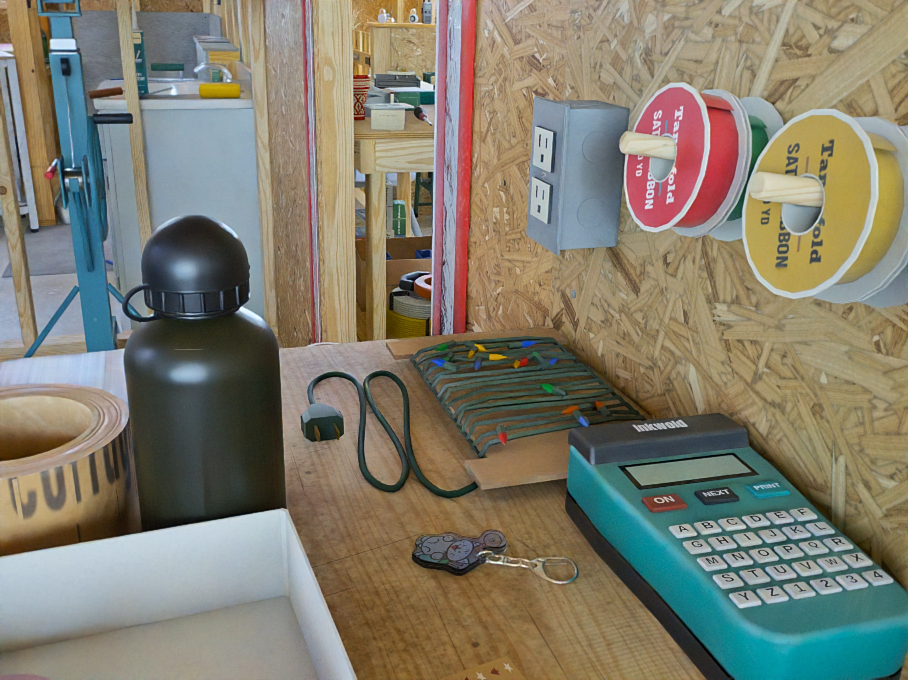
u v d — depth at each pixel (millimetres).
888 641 379
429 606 449
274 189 3038
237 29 4039
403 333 2693
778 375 512
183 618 430
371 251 2443
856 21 433
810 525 440
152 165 3105
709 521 441
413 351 728
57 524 432
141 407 416
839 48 445
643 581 449
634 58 636
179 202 3174
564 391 632
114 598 416
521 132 910
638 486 474
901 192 369
